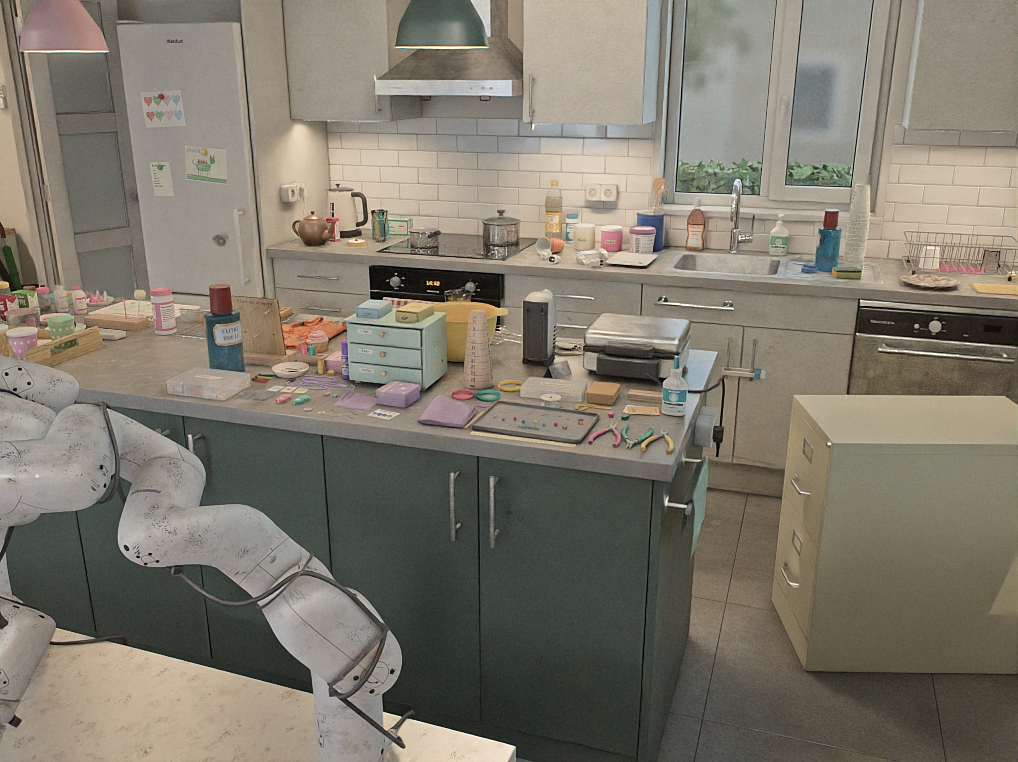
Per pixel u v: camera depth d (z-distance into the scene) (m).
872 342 3.359
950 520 2.493
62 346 2.541
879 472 2.453
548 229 4.157
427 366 2.239
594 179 4.115
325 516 2.200
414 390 2.174
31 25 2.386
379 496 2.130
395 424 2.047
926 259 3.508
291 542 1.164
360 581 2.226
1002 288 3.277
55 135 4.367
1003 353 3.226
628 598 1.997
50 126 4.341
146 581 2.466
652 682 2.063
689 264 3.928
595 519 1.964
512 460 1.952
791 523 2.800
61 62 4.338
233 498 2.277
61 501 1.025
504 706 2.199
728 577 3.161
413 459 2.068
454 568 2.123
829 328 3.423
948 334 3.262
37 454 1.022
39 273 4.598
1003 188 3.601
